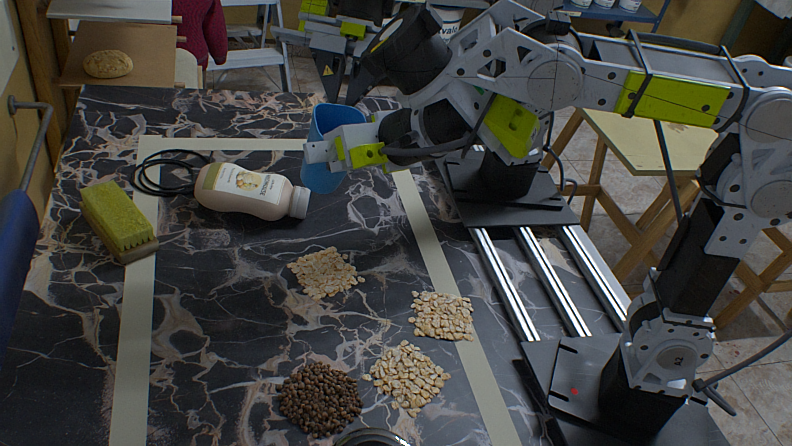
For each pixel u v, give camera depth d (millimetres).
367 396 775
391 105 1358
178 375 749
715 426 804
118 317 798
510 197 1104
